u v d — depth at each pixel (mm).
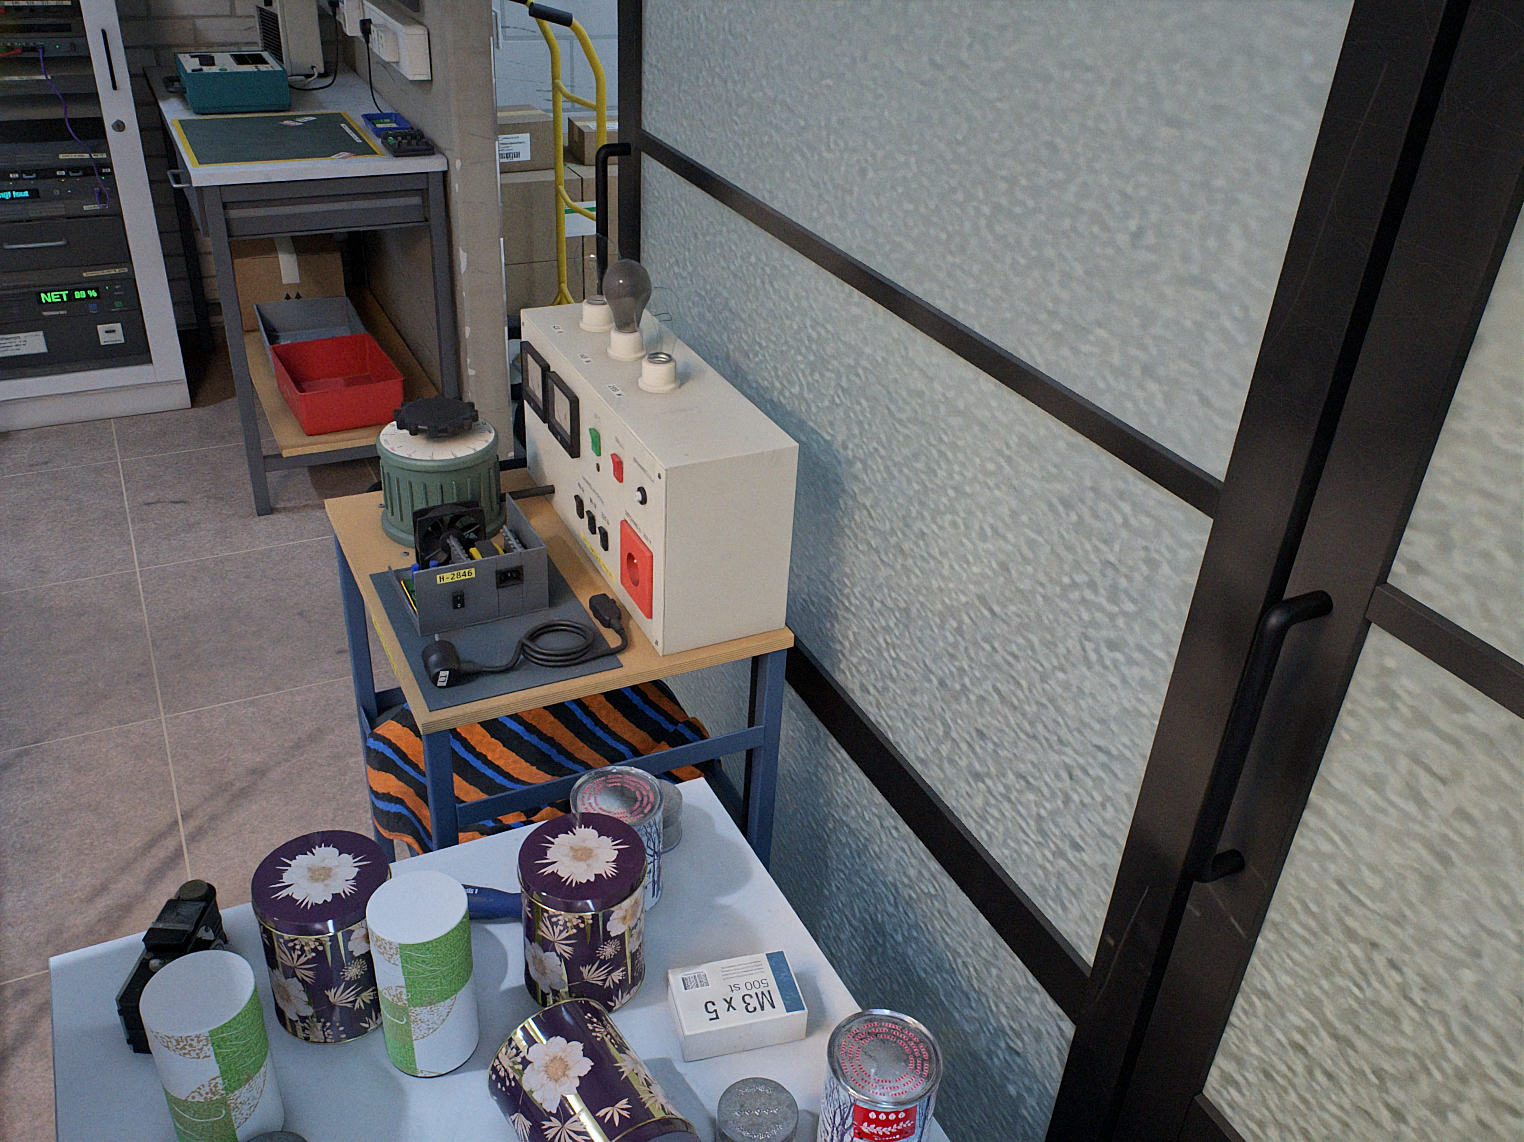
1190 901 1075
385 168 2952
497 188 3039
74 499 3261
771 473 1376
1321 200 830
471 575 1427
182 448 3530
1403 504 820
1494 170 724
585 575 1570
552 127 3791
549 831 1098
